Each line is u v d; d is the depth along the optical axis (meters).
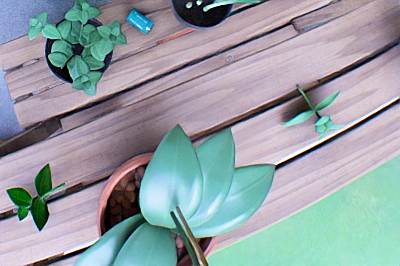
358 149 0.495
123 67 0.892
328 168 0.490
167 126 0.502
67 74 0.793
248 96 0.510
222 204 0.348
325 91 0.511
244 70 0.517
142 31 0.887
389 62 0.519
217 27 0.912
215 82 0.514
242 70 0.517
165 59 0.896
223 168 0.361
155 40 0.905
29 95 0.899
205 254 0.365
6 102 1.281
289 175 0.489
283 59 0.520
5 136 1.259
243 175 0.366
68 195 0.485
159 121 0.503
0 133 1.261
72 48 0.808
